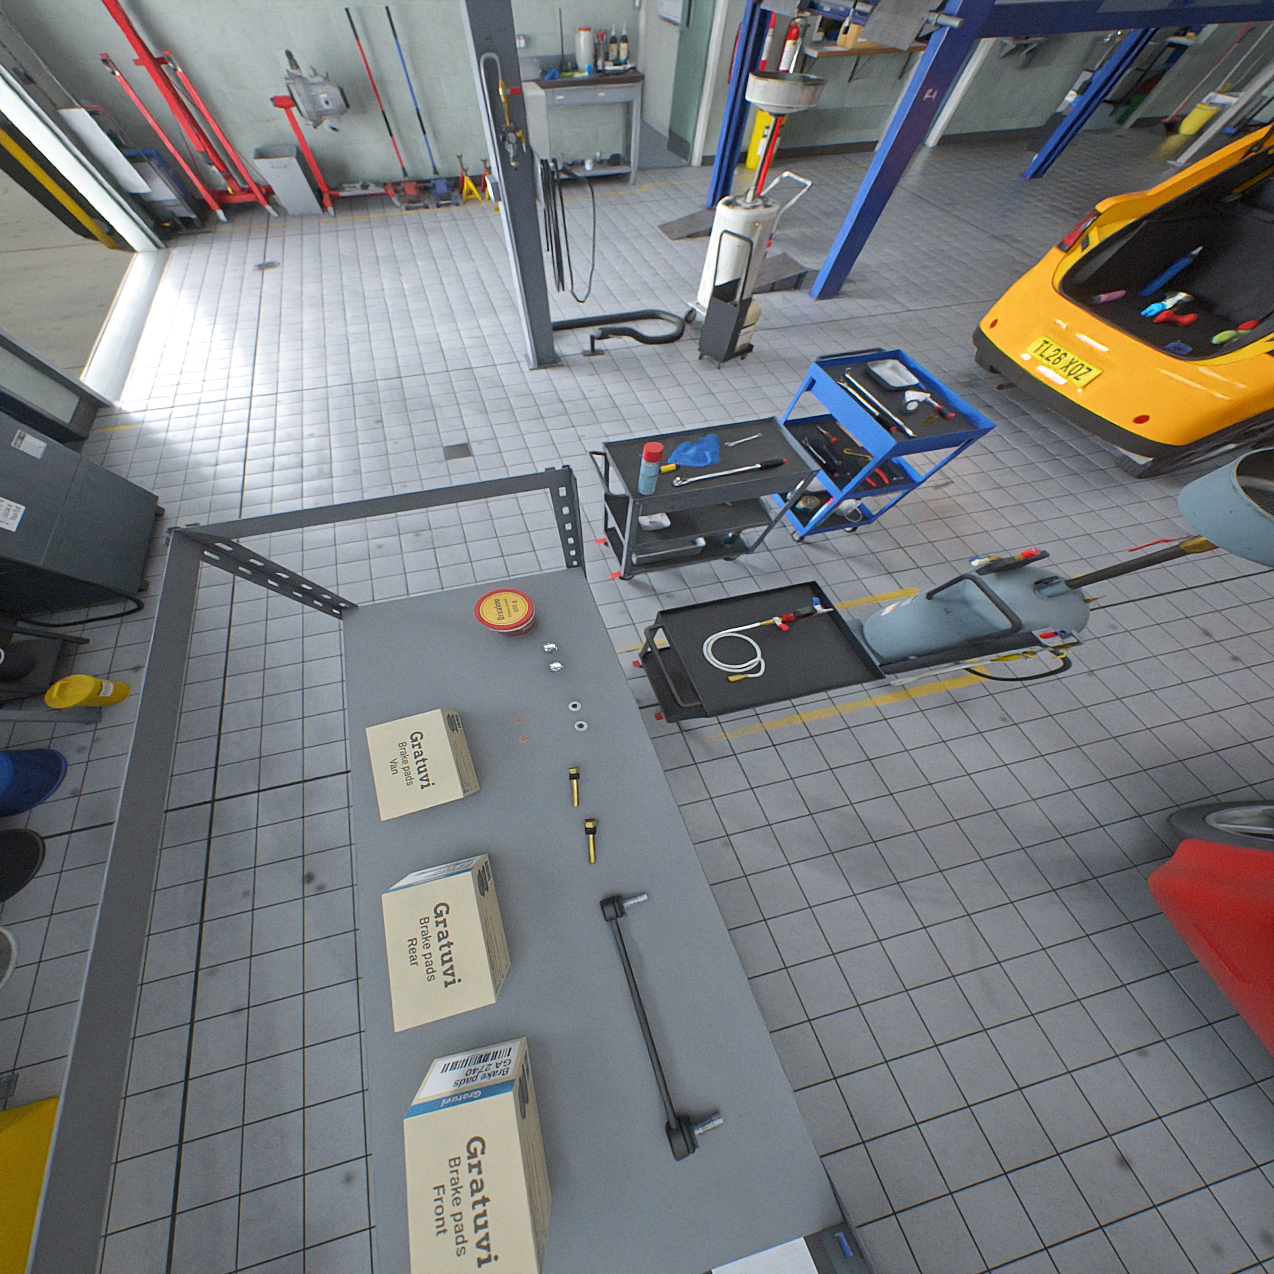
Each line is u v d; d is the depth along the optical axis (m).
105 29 3.542
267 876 1.586
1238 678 1.940
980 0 2.182
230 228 4.480
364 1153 1.242
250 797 1.722
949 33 2.273
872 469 1.653
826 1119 1.268
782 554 2.309
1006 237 4.233
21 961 1.467
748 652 1.183
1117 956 1.452
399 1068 0.464
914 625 1.531
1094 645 2.027
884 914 1.515
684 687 1.798
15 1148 1.185
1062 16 2.426
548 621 0.738
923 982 1.422
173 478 2.634
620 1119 0.444
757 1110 0.446
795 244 4.190
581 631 0.728
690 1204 0.415
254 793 1.730
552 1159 0.430
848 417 1.695
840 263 3.399
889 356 1.801
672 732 1.839
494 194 2.176
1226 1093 1.290
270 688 1.951
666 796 0.598
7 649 1.938
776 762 1.774
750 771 1.757
